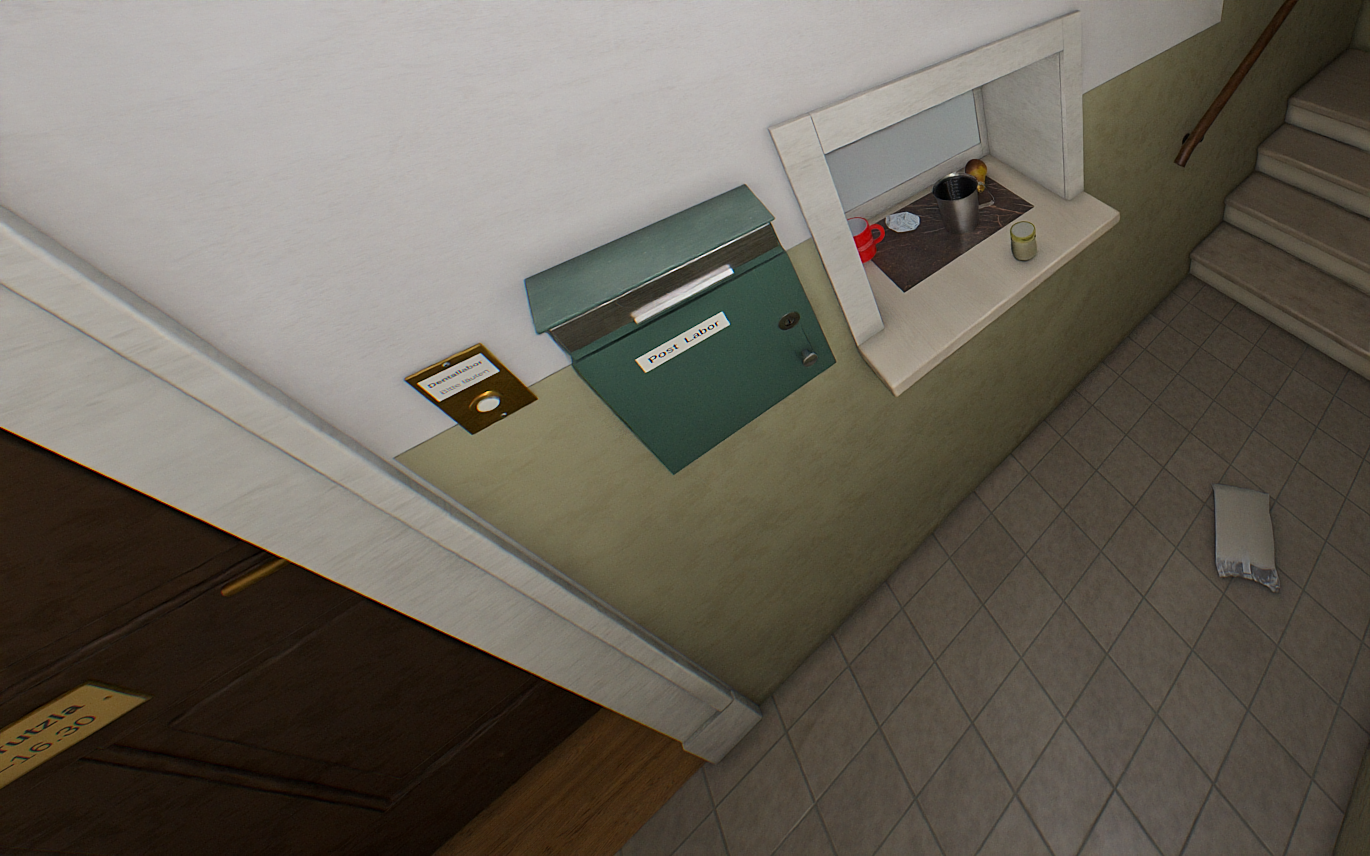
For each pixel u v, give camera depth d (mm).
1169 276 2444
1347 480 1827
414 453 682
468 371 687
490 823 1245
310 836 1019
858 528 1427
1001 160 1736
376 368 629
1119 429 1991
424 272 628
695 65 753
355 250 582
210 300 524
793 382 937
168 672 802
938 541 1702
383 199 583
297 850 1011
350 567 666
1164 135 1887
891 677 1441
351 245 579
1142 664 1452
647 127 739
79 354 473
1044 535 1710
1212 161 2310
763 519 1164
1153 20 1567
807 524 1274
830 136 928
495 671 1165
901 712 1385
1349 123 2580
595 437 839
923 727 1362
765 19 798
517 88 629
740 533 1131
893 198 1549
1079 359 2060
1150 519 1741
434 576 736
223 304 531
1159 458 1901
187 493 548
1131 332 2348
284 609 872
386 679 1019
